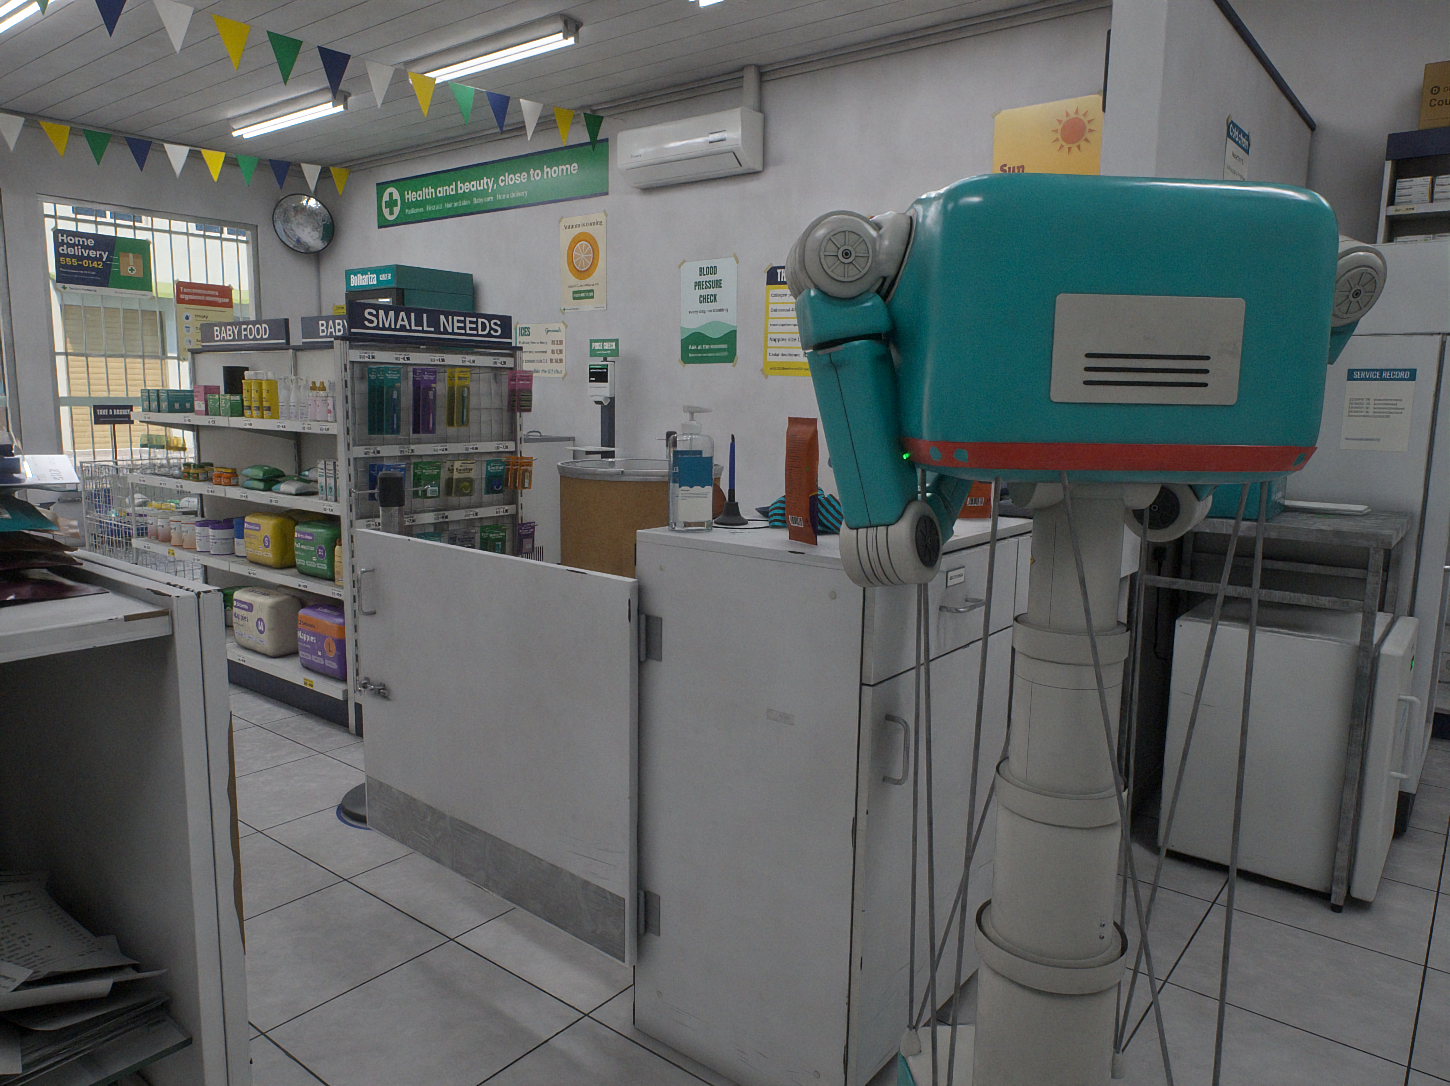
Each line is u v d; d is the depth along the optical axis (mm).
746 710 1586
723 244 5680
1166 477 1010
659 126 5611
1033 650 1109
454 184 7079
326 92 5917
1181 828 2507
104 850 812
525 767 1905
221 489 3863
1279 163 3474
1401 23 3669
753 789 1595
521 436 3767
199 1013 728
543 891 1905
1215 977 2020
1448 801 2939
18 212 6601
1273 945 2143
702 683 1638
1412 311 2520
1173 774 2505
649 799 1743
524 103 5449
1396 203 3555
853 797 1477
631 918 1761
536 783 1887
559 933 2142
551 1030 1817
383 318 3272
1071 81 4411
